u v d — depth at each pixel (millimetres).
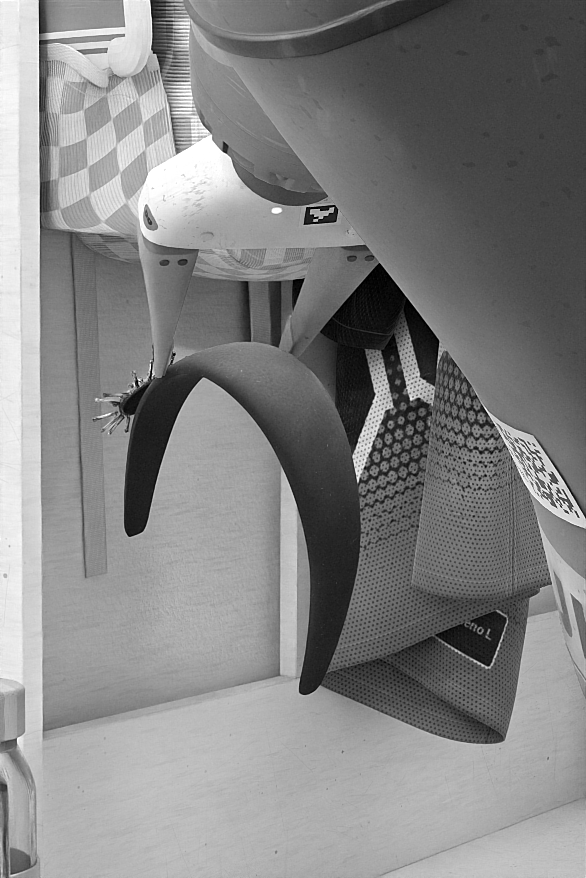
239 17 325
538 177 319
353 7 308
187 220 868
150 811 1340
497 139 316
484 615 1445
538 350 347
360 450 1438
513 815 1701
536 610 1769
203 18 343
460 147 319
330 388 1475
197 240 882
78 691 1322
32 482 1150
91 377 1315
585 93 311
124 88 1159
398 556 1432
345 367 1447
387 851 1558
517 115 313
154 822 1344
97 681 1336
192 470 1401
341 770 1506
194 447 1402
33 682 1158
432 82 312
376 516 1434
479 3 303
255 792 1426
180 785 1363
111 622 1344
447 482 1359
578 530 388
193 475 1402
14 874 1034
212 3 330
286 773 1453
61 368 1296
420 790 1589
